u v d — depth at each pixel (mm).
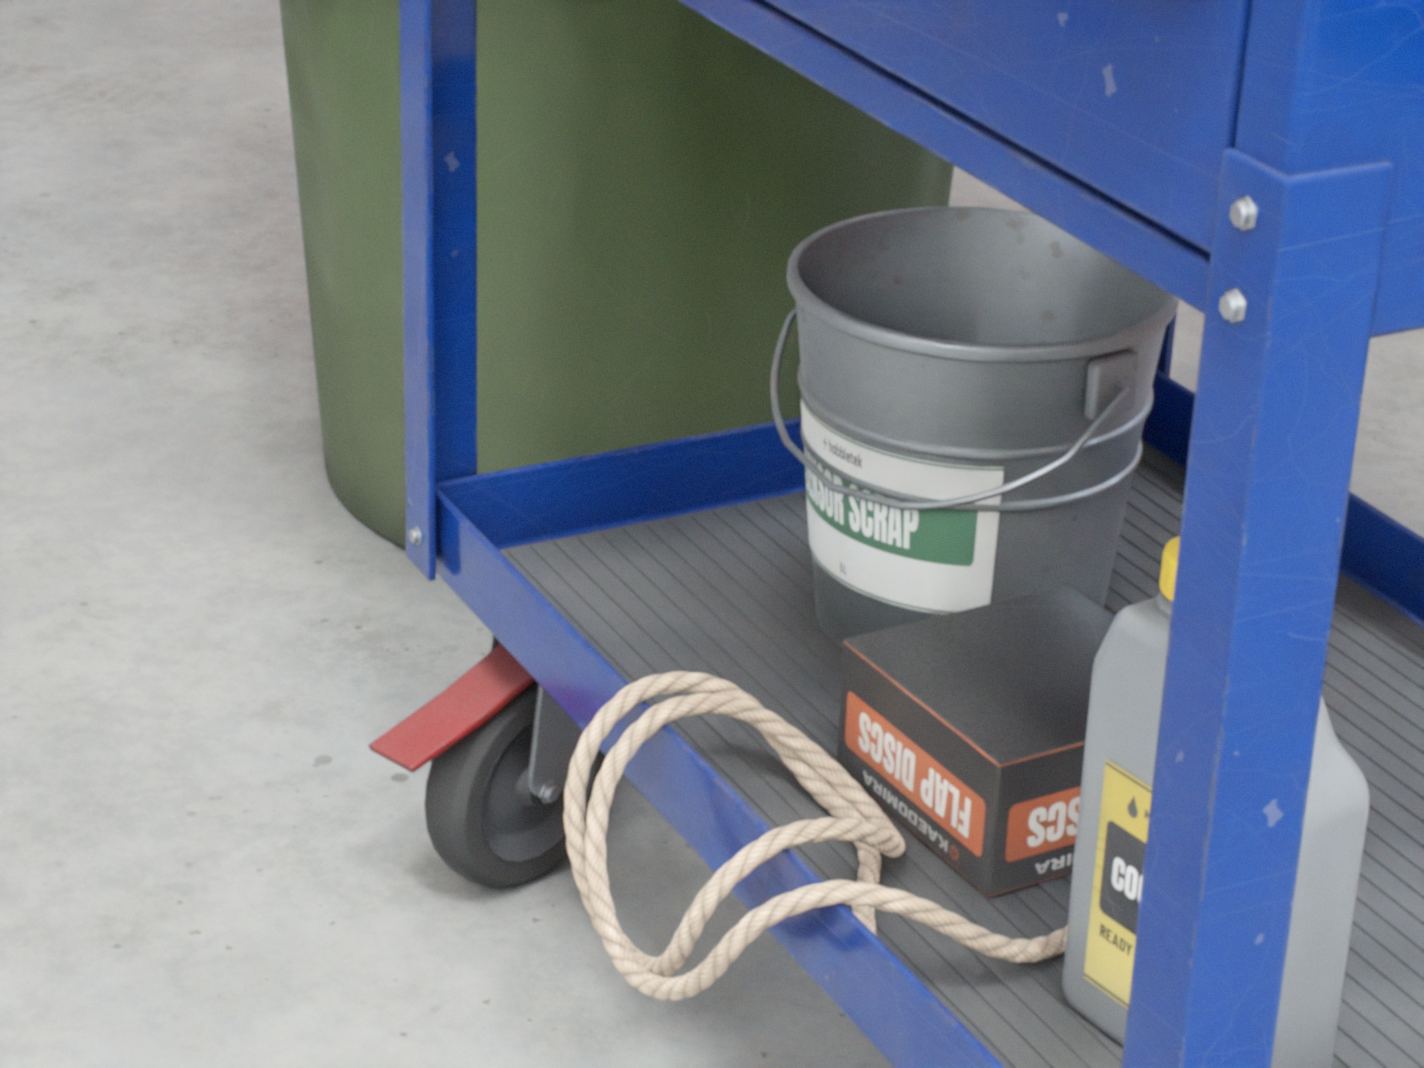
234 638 1935
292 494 2126
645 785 1449
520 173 1869
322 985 1597
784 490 1753
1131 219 1001
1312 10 894
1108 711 1228
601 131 1847
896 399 1482
